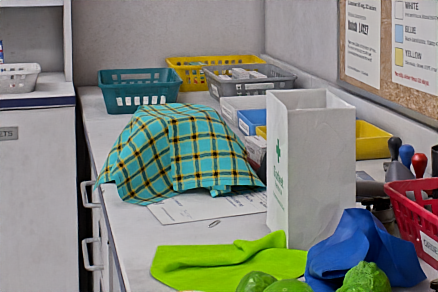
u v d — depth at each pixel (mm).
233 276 1049
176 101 2310
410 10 1610
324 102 1263
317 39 2206
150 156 1399
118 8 2606
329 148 1103
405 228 1138
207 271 1066
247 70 2494
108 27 2602
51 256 2155
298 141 1094
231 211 1317
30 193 2131
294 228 1099
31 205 2134
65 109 2140
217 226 1248
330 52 2107
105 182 1493
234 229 1234
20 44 2527
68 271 2169
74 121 2148
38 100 2115
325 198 1107
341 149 1105
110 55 2609
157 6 2637
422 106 1570
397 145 1523
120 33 2613
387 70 1727
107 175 1486
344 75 1977
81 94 2436
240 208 1333
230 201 1370
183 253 1131
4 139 2106
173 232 1222
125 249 1153
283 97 1248
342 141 1105
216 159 1399
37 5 2316
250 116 1938
